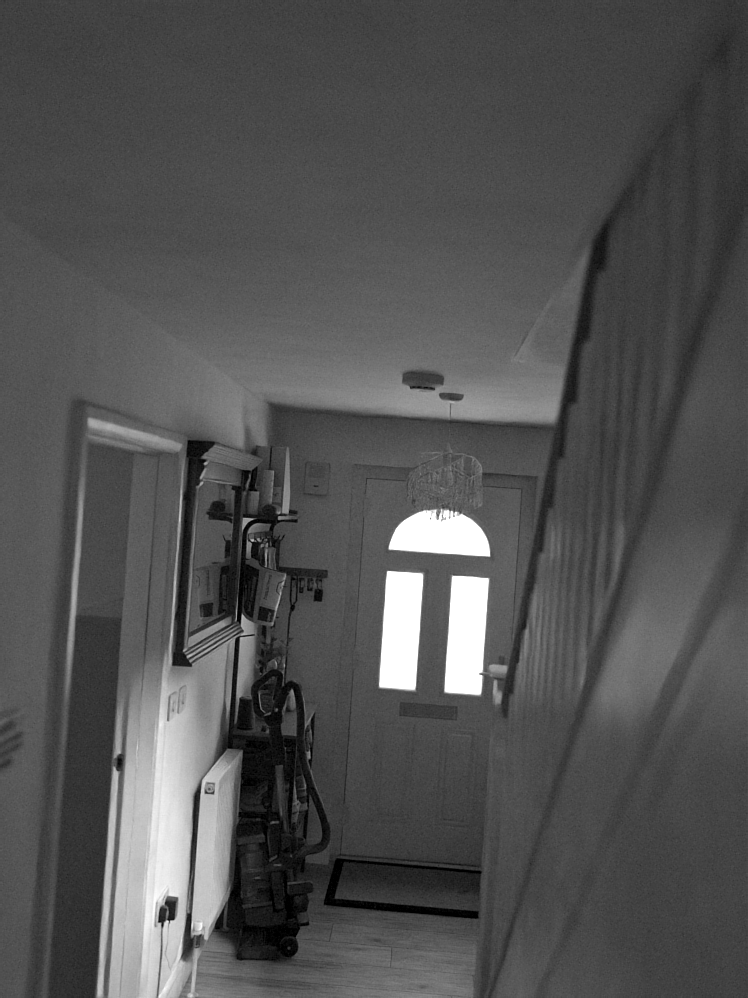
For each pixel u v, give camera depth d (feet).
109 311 7.979
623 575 4.138
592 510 5.162
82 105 4.139
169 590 10.391
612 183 4.628
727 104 3.303
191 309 8.451
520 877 7.318
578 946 4.646
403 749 17.214
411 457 17.065
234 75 3.745
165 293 7.859
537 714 6.970
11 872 6.752
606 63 3.440
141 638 10.318
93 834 11.408
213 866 12.436
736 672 2.652
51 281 6.742
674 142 4.044
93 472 17.294
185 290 7.693
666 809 3.262
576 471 5.890
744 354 2.739
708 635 2.928
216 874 12.679
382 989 12.671
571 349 6.054
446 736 17.208
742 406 2.725
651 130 3.892
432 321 8.247
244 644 15.408
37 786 7.122
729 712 2.688
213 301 8.045
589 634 5.127
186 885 12.380
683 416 3.351
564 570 6.238
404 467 17.122
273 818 13.728
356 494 17.309
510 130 4.090
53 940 11.409
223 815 12.889
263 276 7.034
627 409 4.428
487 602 17.185
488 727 17.164
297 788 15.064
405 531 17.316
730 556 2.772
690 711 3.061
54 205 5.629
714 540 2.900
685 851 3.012
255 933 13.648
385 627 17.304
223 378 12.511
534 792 6.688
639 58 3.387
